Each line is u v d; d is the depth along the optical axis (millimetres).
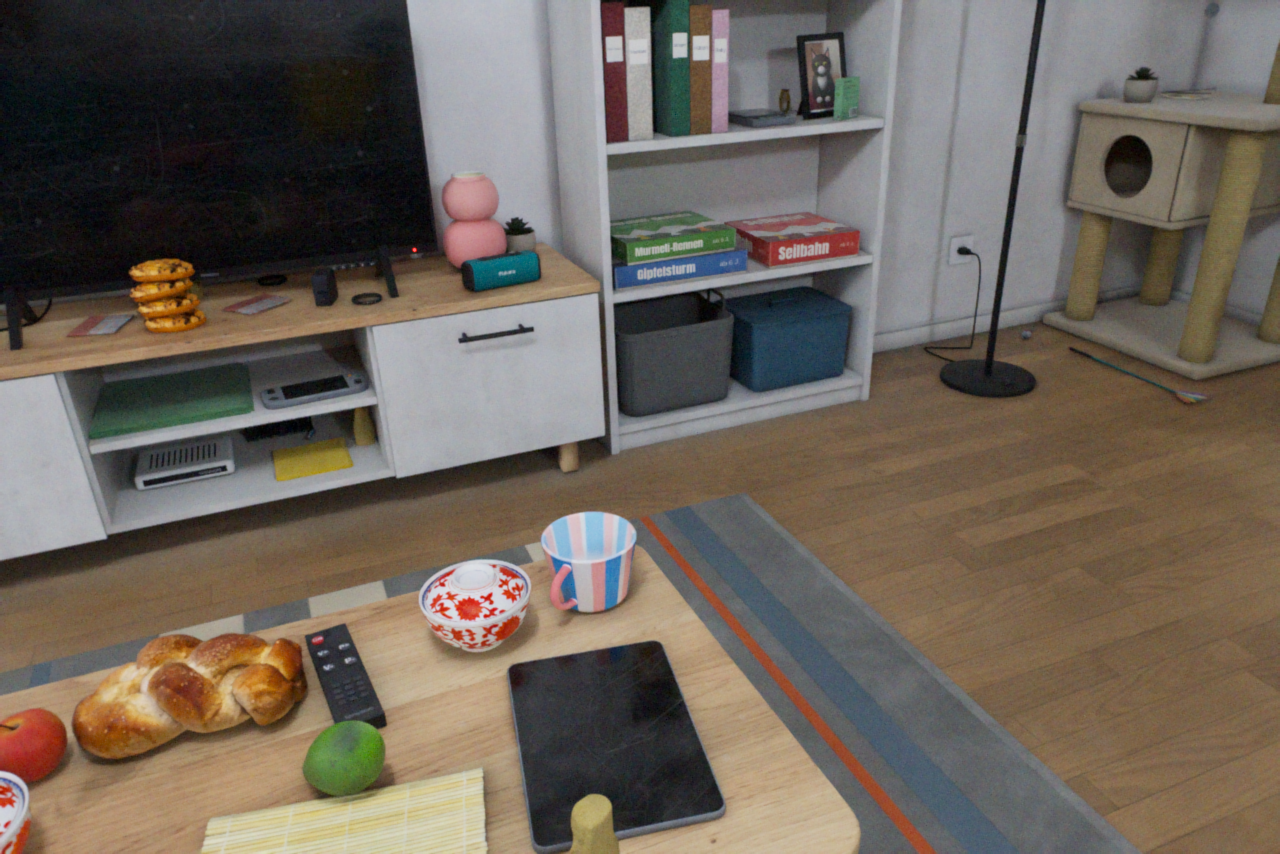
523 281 2110
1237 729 1492
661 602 1127
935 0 2642
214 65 1834
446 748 920
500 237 2179
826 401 2660
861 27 2378
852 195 2547
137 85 1798
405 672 1025
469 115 2271
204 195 1914
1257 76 2947
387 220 2073
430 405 2073
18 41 1704
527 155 2363
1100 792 1385
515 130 2327
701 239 2317
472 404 2111
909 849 1297
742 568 1930
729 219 2626
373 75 1949
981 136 2884
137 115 1817
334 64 1914
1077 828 1322
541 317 2094
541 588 1161
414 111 2007
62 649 1769
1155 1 2942
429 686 1003
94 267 1888
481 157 2320
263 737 943
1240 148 2535
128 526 1940
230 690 940
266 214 1973
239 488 2056
